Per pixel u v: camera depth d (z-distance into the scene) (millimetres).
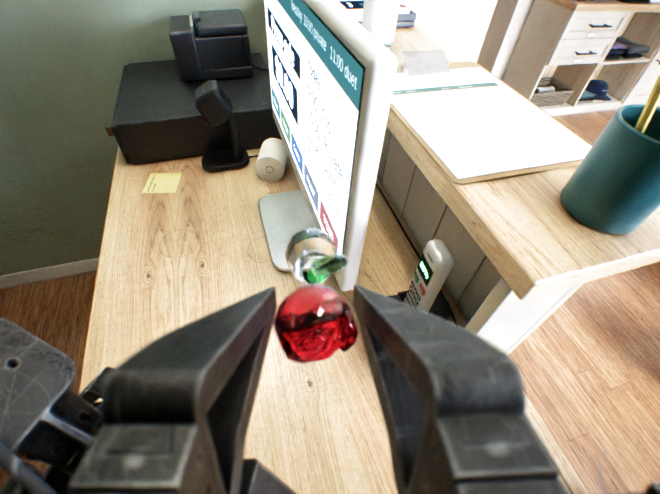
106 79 1016
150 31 959
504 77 2620
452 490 61
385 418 107
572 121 2673
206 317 103
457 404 69
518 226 340
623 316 1502
